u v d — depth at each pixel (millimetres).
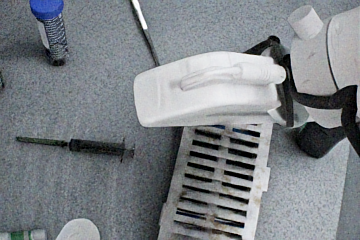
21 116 580
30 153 563
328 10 683
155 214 547
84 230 530
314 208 565
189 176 568
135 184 559
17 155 560
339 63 305
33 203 540
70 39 627
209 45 641
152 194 556
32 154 562
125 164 568
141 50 629
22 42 620
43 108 586
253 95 324
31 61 610
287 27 664
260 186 535
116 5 654
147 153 575
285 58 355
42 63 610
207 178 569
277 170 580
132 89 606
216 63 310
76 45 624
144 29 629
